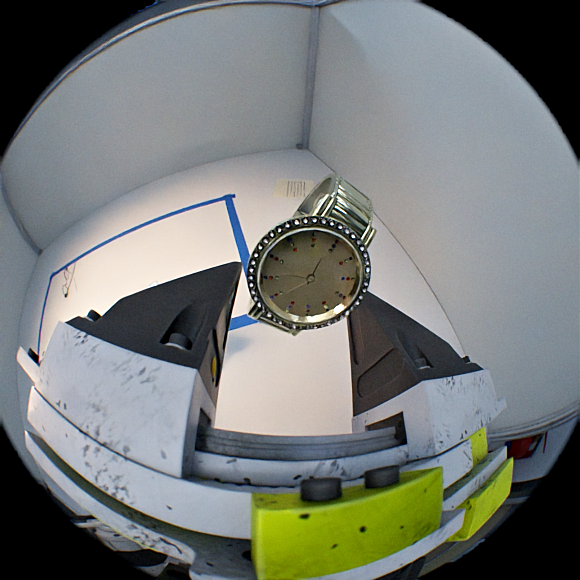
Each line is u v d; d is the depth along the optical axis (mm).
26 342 198
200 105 382
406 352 53
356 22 108
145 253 360
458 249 253
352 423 66
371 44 151
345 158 459
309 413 236
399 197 347
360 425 60
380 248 383
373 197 423
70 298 295
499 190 140
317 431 223
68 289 306
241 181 490
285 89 416
